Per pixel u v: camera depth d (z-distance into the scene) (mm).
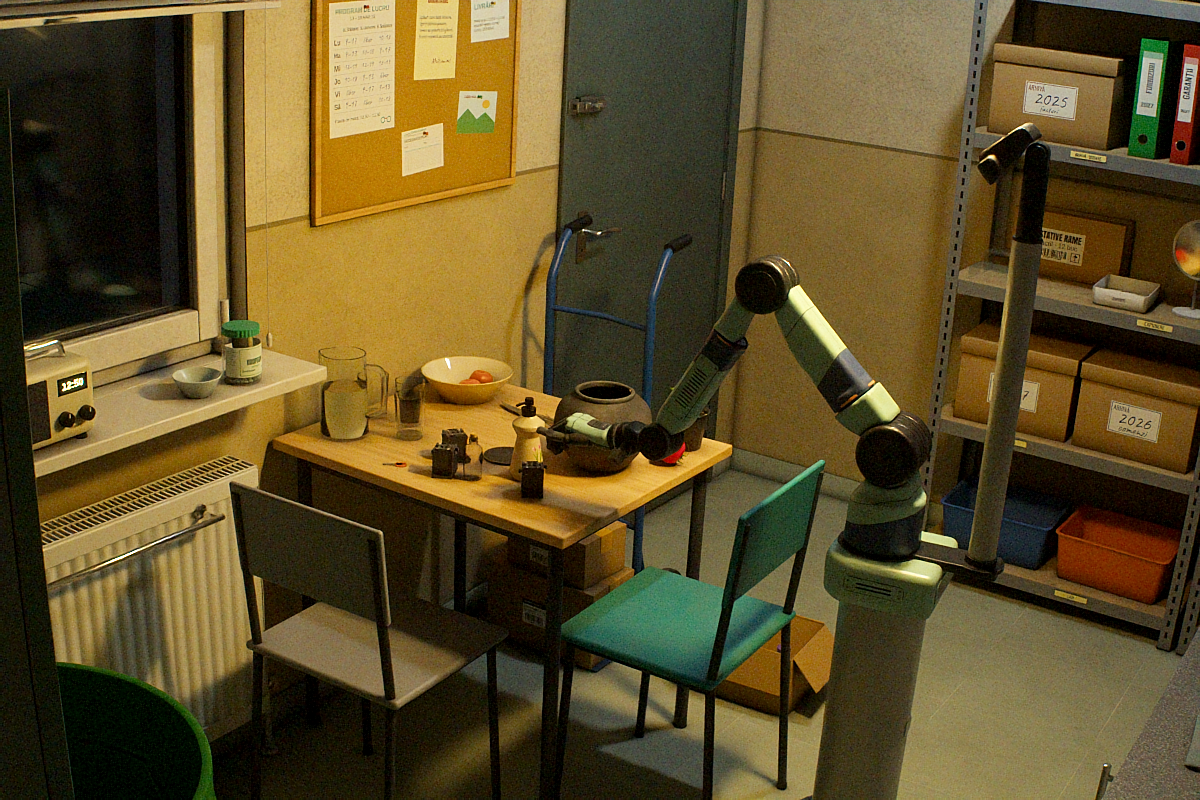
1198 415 3754
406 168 3306
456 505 2862
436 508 2957
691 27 4233
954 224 3968
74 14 2382
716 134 4503
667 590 3164
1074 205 4167
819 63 4528
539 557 3712
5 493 747
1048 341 4079
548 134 3760
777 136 4683
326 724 3387
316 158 3046
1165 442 3805
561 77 3749
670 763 3308
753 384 4978
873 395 2539
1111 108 3675
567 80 3748
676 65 4211
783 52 4591
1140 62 3584
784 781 3215
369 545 2528
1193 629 3839
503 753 3315
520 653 3775
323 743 3307
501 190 3648
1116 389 3858
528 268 3825
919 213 4465
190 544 2849
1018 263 2358
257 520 2687
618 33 3921
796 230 4731
